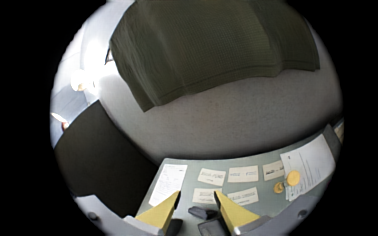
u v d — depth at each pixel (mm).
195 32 51
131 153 466
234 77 76
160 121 262
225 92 155
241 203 115
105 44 103
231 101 163
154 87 97
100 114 311
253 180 150
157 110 235
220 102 171
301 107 100
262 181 133
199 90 89
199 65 72
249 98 147
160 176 301
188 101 190
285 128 151
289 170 98
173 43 59
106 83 231
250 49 51
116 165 331
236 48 57
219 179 204
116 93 248
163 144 359
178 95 106
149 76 89
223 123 201
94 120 264
